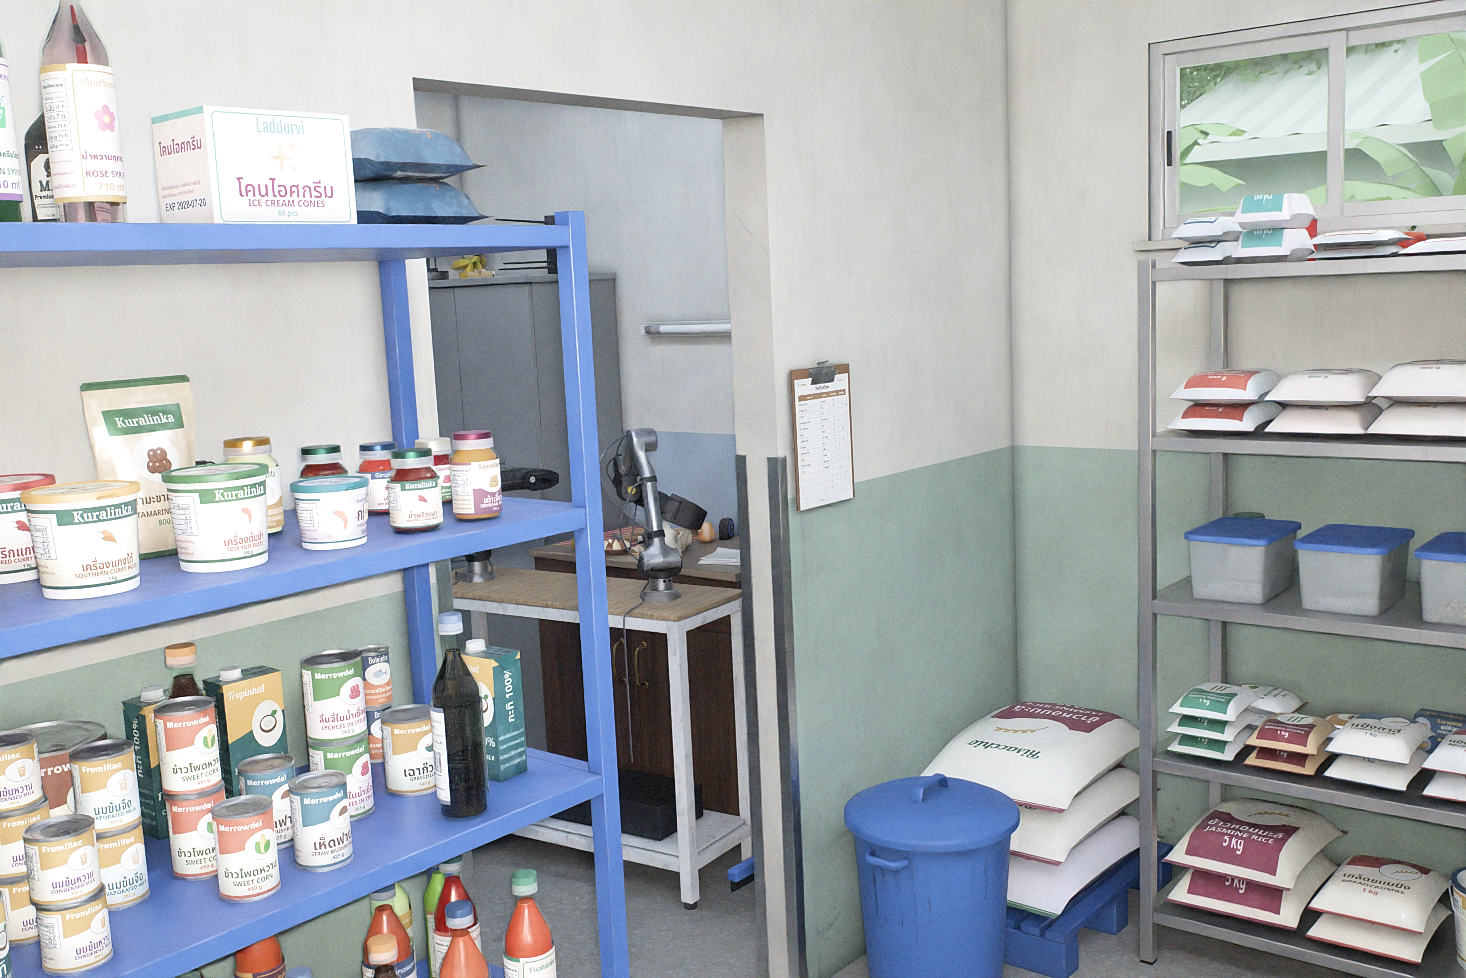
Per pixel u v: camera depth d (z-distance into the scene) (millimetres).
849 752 3478
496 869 4220
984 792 3305
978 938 3197
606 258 4941
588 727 2154
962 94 3712
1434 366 2965
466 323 4834
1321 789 3137
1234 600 3290
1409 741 3116
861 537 3465
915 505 3649
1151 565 3314
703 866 4172
